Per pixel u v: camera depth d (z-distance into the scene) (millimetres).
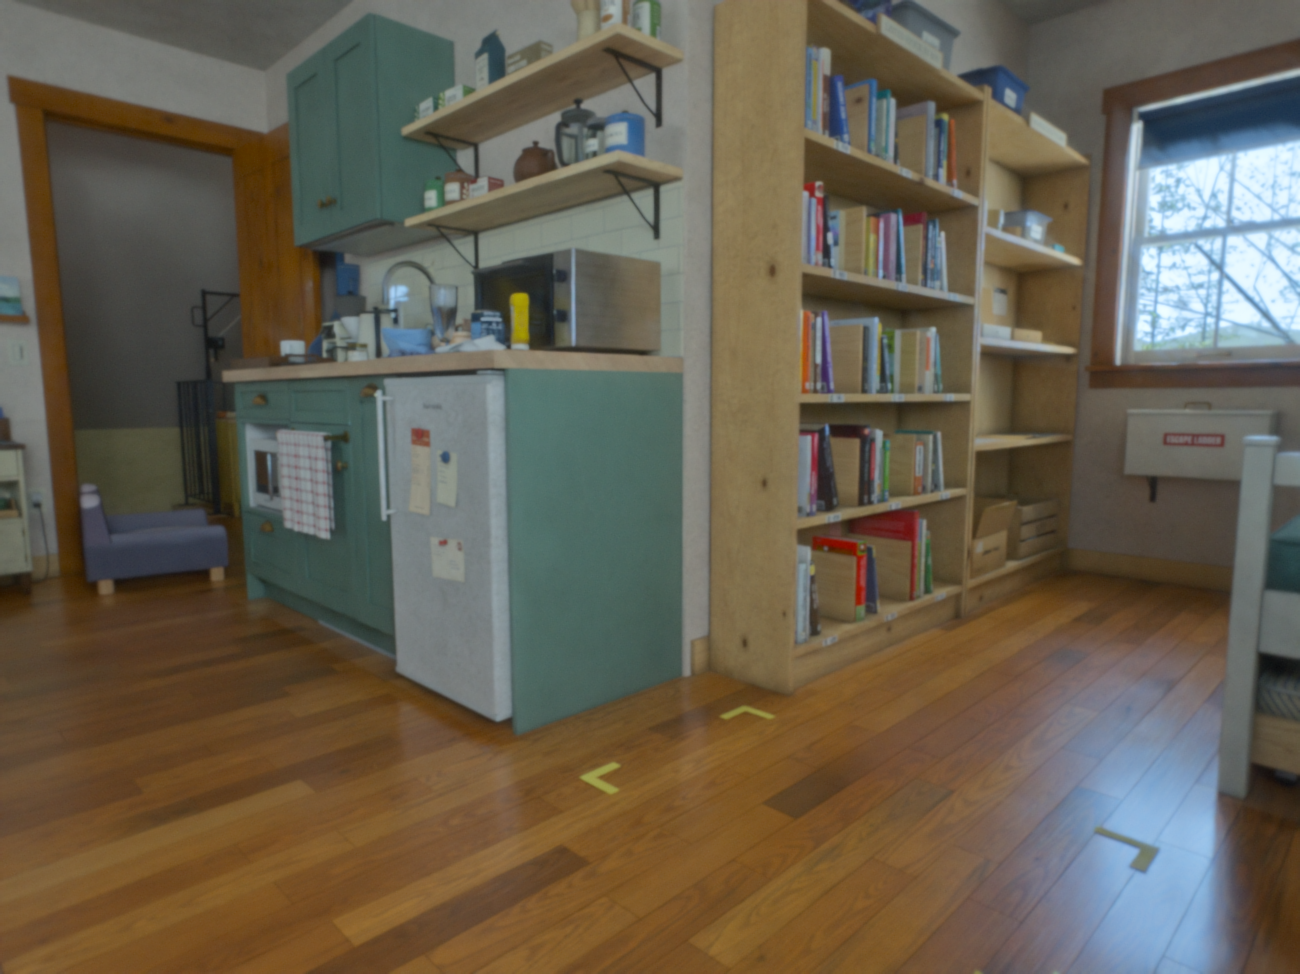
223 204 5219
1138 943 1174
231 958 1145
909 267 2539
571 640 1991
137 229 5087
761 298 2092
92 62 3566
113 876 1344
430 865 1369
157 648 2564
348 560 2481
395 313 3276
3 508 3266
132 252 5205
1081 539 3628
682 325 2179
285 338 3758
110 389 6072
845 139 2151
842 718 1990
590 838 1452
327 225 2974
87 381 5909
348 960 1139
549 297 1979
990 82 2829
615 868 1359
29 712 2049
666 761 1760
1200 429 3133
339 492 2504
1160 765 1733
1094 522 3584
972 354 2774
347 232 2929
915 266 2524
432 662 2076
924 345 2582
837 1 2039
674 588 2244
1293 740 1569
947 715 2005
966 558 2870
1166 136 3283
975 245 2734
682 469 2227
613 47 2021
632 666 2151
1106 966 1127
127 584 3451
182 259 5419
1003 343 2953
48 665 2408
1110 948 1163
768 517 2137
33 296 3484
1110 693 2149
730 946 1165
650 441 2129
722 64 2117
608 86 2276
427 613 2073
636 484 2106
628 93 2258
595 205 2379
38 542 3568
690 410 2215
